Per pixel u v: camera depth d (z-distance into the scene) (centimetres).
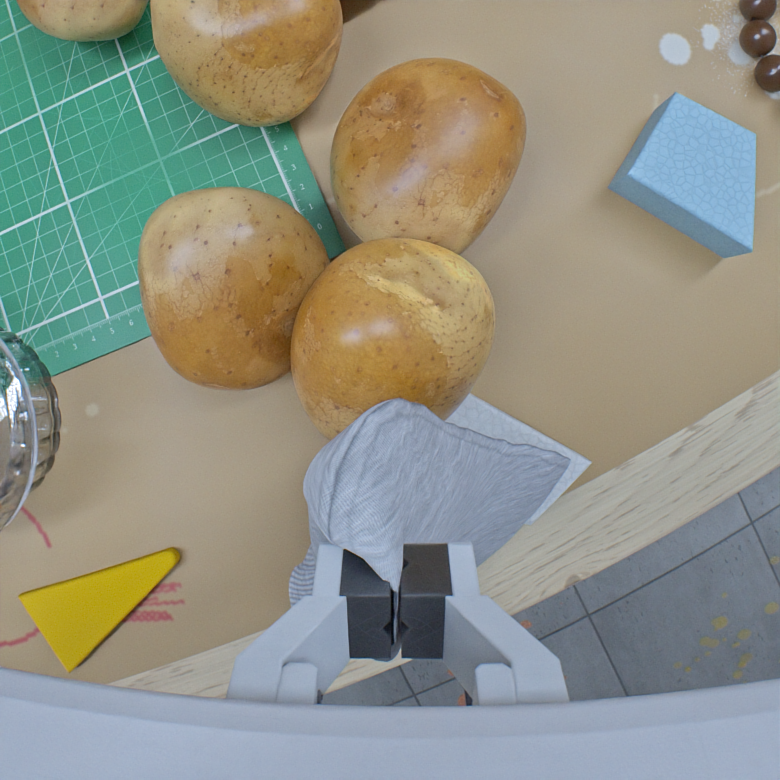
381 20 32.3
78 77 33.2
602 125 30.1
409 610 11.5
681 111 26.9
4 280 31.5
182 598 27.9
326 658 11.1
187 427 29.4
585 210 29.4
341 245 30.0
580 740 7.3
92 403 30.1
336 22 26.8
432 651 11.6
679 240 28.7
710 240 27.3
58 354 30.4
